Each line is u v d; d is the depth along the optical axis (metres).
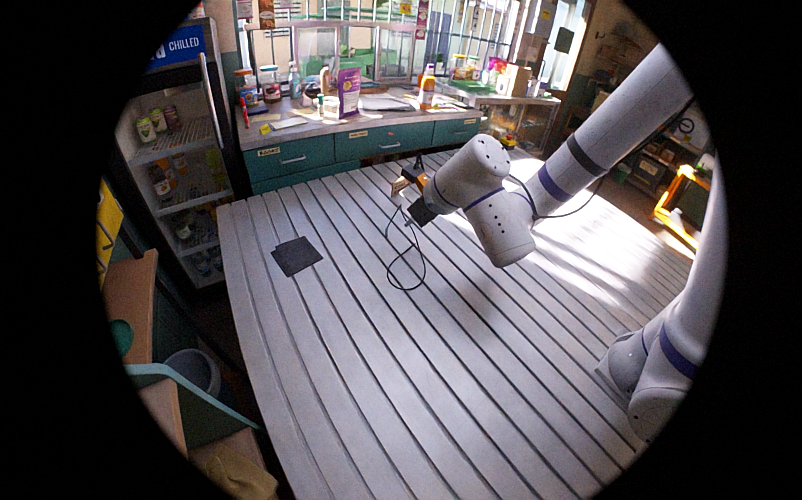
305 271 0.700
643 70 0.307
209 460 0.358
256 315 0.594
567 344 0.609
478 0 1.455
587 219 1.054
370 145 1.188
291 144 0.980
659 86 0.293
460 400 0.499
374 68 1.597
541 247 0.880
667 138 2.895
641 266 0.864
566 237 0.944
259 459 0.386
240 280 0.647
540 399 0.503
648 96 0.312
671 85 0.279
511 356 0.579
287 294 0.639
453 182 0.531
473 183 0.505
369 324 0.610
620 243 0.956
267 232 0.792
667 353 0.289
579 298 0.725
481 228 0.518
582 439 0.434
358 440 0.422
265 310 0.596
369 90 1.464
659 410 0.282
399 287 0.713
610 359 0.548
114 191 0.727
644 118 0.334
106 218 0.351
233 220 0.832
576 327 0.648
